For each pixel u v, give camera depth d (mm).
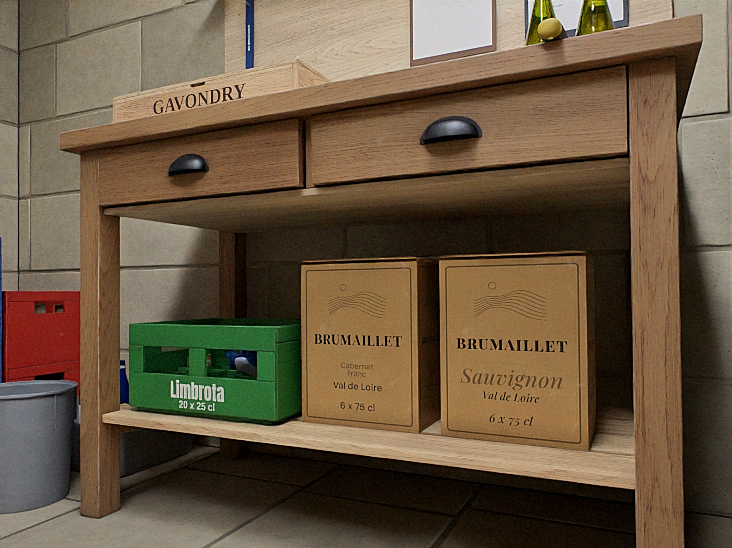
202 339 1220
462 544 1123
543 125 865
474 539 1145
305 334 1185
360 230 1634
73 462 1587
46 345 1932
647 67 807
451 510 1300
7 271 2243
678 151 1298
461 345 1045
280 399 1157
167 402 1260
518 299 1001
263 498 1383
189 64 1912
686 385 1282
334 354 1156
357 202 1148
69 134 1275
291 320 1469
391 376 1103
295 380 1209
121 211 1265
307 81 1198
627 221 1338
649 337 802
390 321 1105
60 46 2187
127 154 1236
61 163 2177
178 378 1248
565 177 911
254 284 1788
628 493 1330
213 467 1631
